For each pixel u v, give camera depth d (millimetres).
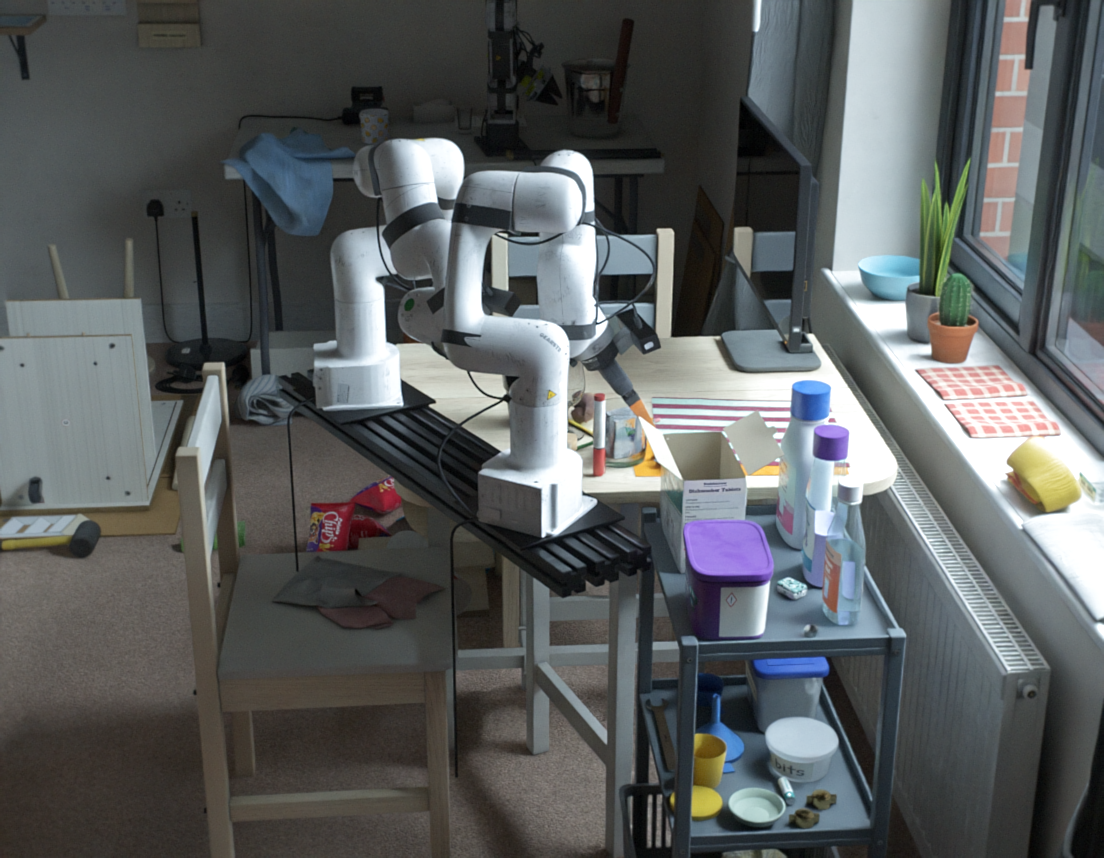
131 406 4095
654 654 3288
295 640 2727
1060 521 2429
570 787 3123
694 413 2842
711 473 2550
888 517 2861
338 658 2675
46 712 3350
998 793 2371
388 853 2940
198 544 2555
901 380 3023
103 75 5006
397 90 5099
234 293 5301
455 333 2277
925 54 3425
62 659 3537
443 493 2462
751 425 2484
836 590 2262
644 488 2569
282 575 2933
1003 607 2465
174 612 3723
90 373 4053
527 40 5076
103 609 3735
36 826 3009
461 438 2638
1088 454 2698
